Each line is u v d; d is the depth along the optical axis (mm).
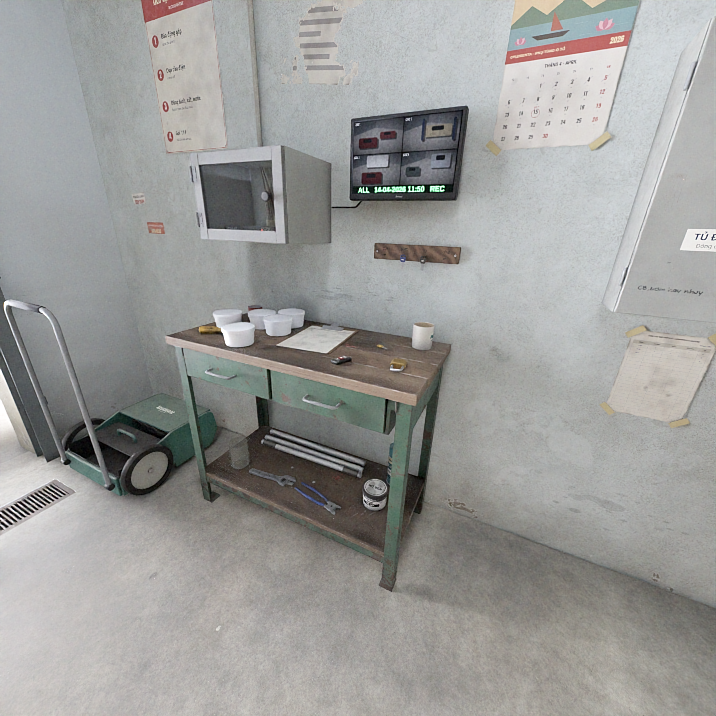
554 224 1035
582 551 1356
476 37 969
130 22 1463
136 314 2175
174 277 1892
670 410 1061
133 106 1612
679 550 1192
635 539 1247
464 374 1326
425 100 1076
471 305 1226
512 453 1348
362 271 1372
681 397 1038
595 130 922
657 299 859
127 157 1742
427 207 1181
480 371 1294
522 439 1311
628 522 1238
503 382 1269
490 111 1012
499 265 1141
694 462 1082
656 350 1026
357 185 1189
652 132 877
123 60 1547
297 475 1530
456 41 992
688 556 1185
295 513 1328
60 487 1643
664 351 1018
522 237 1084
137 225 1884
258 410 1854
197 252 1748
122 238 1980
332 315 1508
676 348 1003
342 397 1004
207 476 1529
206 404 2166
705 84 706
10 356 1588
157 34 1422
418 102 1087
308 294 1528
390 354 1163
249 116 1364
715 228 771
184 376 1340
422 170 1080
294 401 1100
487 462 1411
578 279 1056
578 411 1186
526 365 1211
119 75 1586
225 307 1792
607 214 972
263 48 1248
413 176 1098
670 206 791
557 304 1104
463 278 1207
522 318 1165
